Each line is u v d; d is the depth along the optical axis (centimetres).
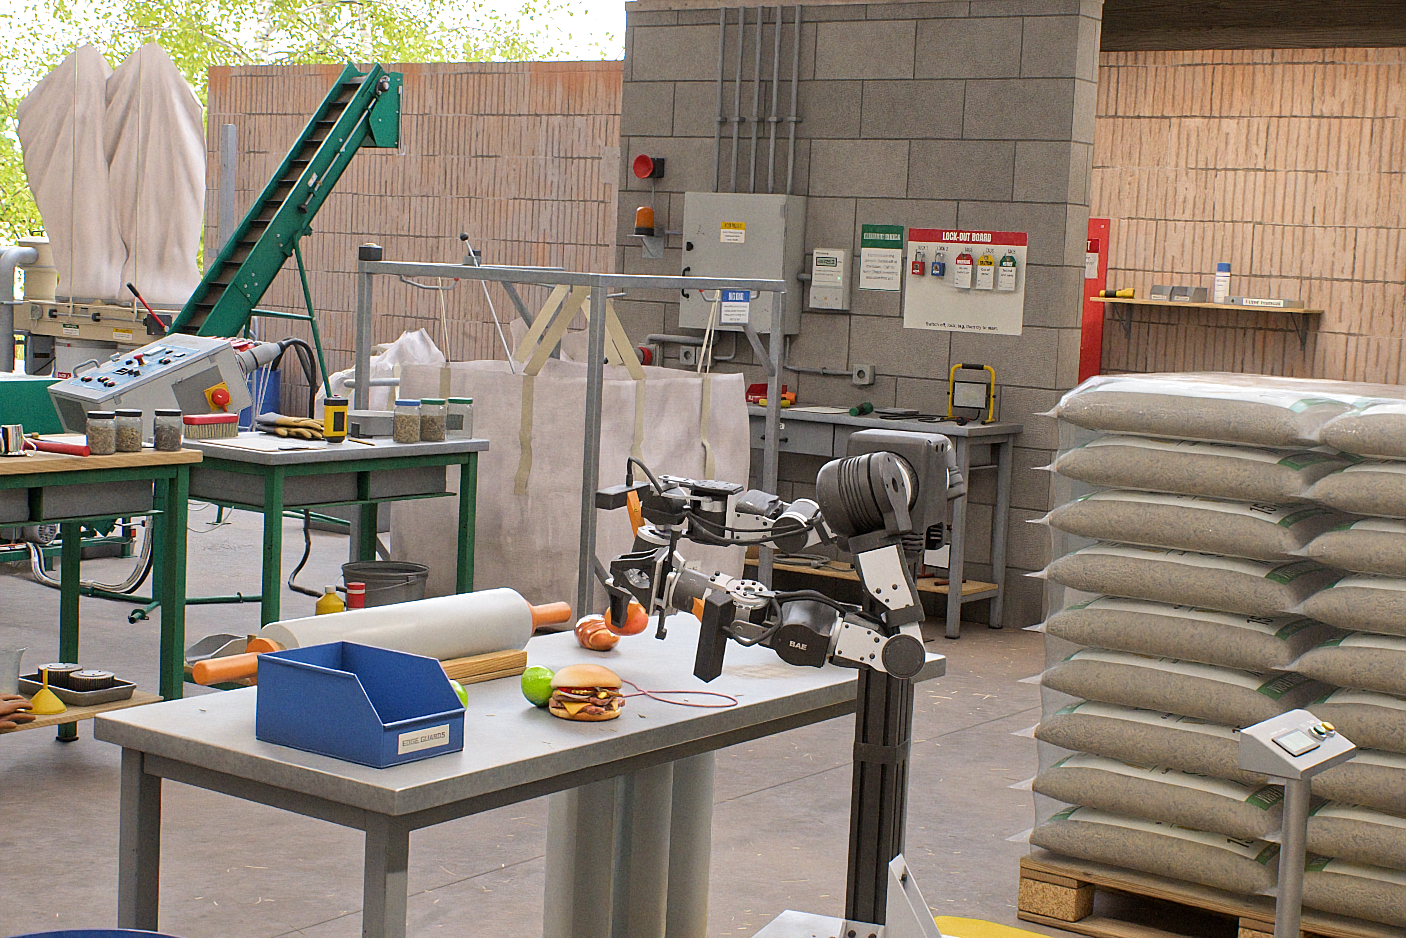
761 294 951.4
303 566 933.2
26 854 515.6
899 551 287.1
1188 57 1060.9
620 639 362.7
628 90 1009.4
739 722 314.1
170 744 279.9
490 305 776.8
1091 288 1094.5
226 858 520.3
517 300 805.2
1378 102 1008.1
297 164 1071.5
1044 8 884.5
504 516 719.2
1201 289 1050.7
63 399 846.5
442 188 1347.8
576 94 1282.7
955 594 872.6
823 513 288.5
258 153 1440.9
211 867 512.3
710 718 308.1
